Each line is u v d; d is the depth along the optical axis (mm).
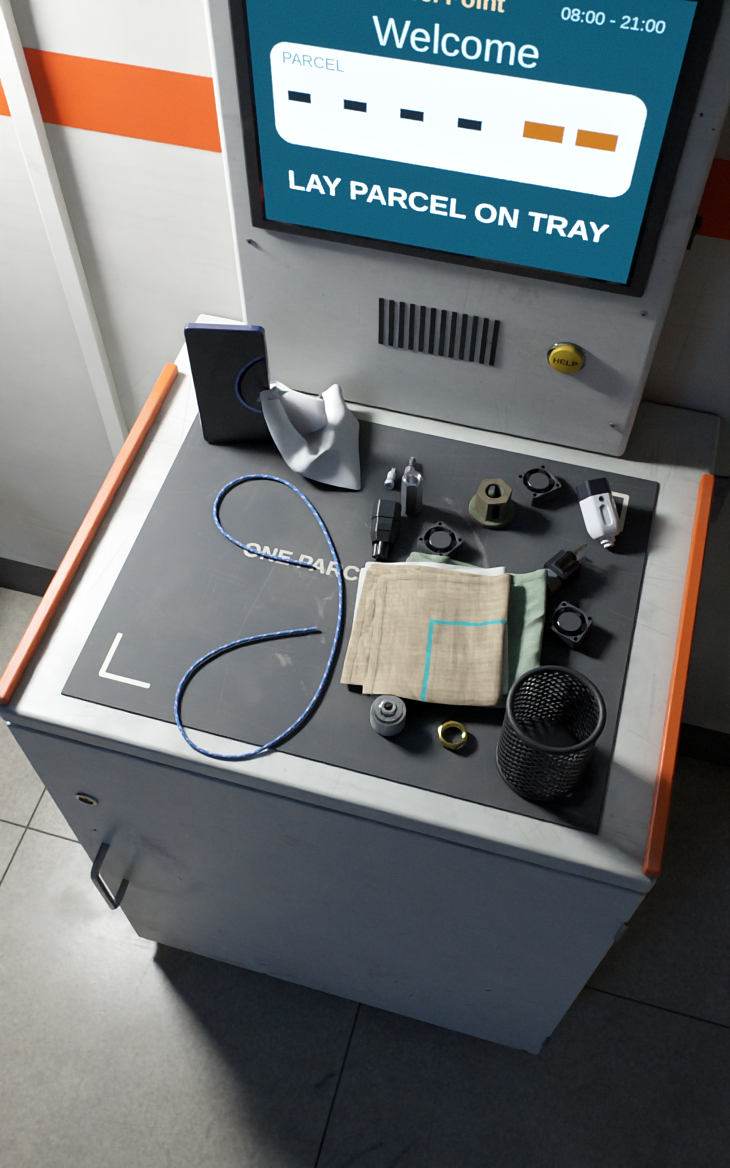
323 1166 1507
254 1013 1619
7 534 1867
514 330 1051
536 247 956
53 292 1335
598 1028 1603
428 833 955
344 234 1004
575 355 1046
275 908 1290
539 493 1112
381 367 1143
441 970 1309
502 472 1147
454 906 1099
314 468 1121
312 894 1202
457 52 831
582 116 845
